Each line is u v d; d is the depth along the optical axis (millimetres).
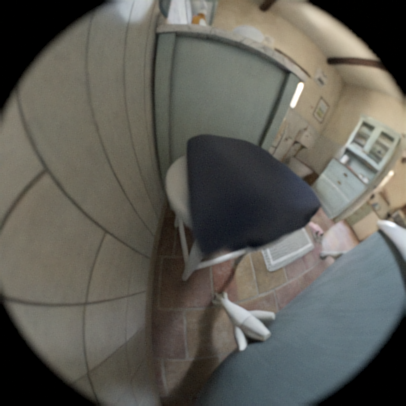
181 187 136
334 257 382
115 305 98
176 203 117
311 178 1389
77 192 68
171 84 169
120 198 167
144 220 294
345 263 143
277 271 456
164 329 218
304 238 647
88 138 66
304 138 1145
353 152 498
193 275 407
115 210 153
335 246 634
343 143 679
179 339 199
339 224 1015
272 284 403
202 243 63
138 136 193
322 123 908
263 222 54
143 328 150
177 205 116
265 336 97
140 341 106
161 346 159
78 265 58
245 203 61
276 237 77
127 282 161
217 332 239
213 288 380
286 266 480
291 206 65
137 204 245
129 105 118
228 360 74
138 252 246
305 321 73
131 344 74
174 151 357
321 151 1201
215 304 307
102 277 94
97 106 56
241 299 351
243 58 104
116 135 119
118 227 161
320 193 1187
